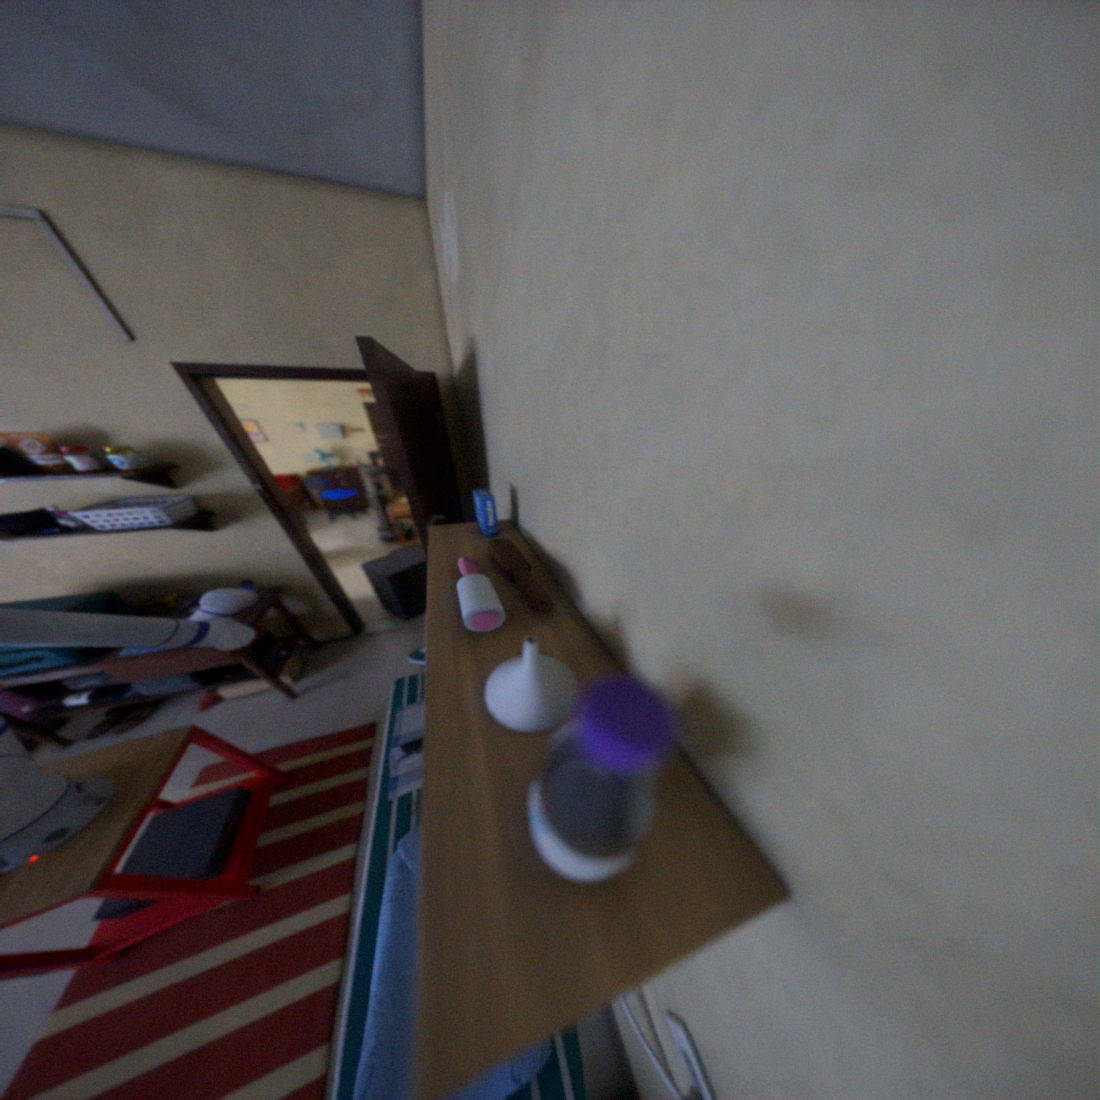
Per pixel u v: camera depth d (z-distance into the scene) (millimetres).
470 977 138
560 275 264
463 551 568
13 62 628
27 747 1440
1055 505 69
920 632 95
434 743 236
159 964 880
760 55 103
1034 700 77
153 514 1212
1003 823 86
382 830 666
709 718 197
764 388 124
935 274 78
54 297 941
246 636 972
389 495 5446
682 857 176
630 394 206
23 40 591
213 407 1228
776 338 116
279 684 1606
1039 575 73
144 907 899
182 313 1033
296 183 935
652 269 166
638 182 163
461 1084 116
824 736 129
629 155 165
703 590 179
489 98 333
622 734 79
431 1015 129
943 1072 113
